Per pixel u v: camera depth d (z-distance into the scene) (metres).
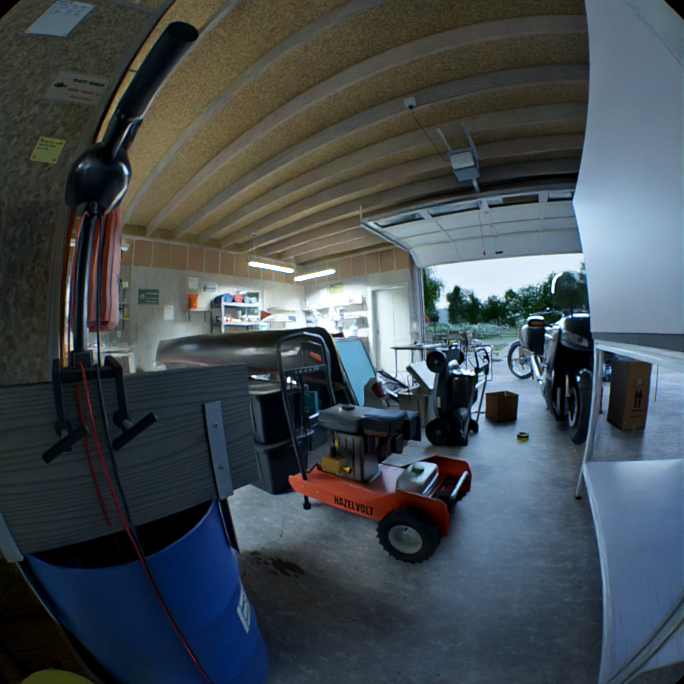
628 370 1.647
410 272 6.367
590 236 0.874
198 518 0.602
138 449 0.343
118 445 0.257
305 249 6.926
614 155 0.402
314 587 0.812
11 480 0.168
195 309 5.285
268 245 6.833
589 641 0.286
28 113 0.270
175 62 0.157
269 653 0.492
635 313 0.508
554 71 1.191
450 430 2.109
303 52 1.503
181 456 0.402
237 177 3.534
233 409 0.493
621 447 1.412
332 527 1.215
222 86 1.760
